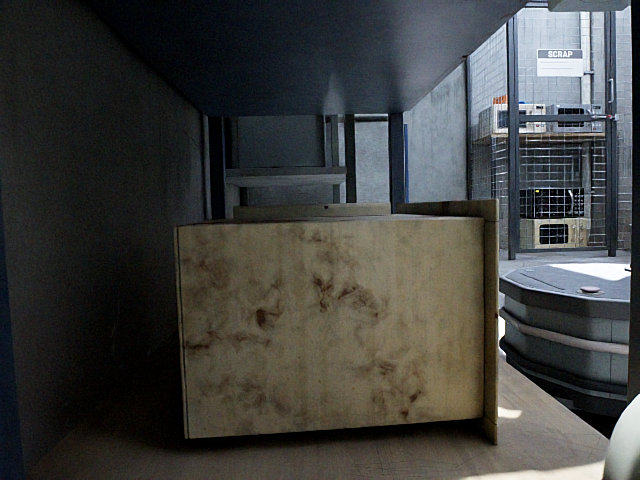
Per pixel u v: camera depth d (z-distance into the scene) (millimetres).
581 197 3993
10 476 341
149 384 649
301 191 2223
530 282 1009
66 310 553
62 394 536
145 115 861
